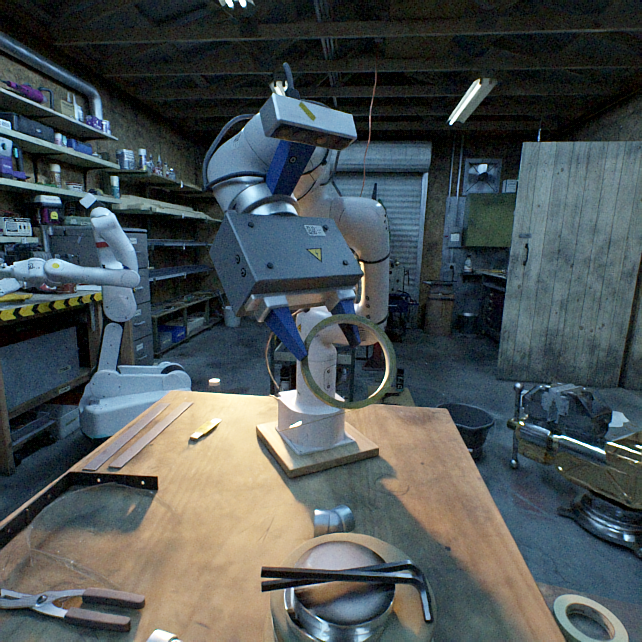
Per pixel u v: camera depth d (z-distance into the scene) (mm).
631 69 3656
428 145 5168
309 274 376
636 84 3608
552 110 4471
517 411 2196
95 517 602
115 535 567
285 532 582
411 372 3892
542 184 3366
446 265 5794
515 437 2216
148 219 4571
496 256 5696
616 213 3328
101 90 3774
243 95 4217
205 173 441
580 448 1848
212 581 495
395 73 5395
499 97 5042
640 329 3455
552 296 3522
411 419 970
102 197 3421
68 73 3182
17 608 452
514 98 4952
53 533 568
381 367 3990
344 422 817
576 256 3433
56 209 2823
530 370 3667
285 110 328
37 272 1723
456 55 3398
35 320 2817
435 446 843
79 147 3170
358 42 4551
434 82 5089
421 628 360
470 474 743
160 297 5075
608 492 1742
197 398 1063
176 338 4516
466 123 5139
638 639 751
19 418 2340
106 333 2097
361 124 5275
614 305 3463
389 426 930
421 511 636
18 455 2128
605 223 3354
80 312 2960
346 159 5293
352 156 5270
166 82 4289
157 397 2139
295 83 5268
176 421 926
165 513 615
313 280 380
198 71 3646
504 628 444
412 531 591
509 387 3548
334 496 668
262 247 365
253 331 5472
